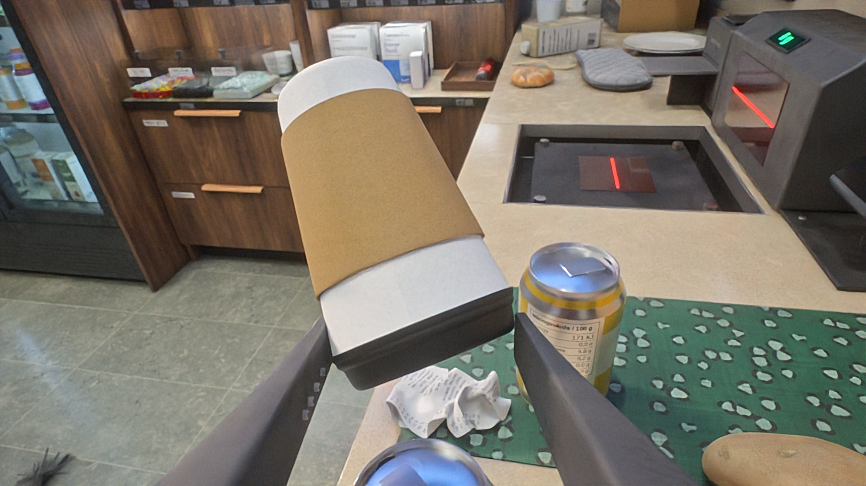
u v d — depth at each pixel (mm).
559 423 115
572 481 106
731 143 703
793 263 483
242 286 2069
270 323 1860
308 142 157
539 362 135
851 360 375
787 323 412
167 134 1881
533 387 142
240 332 1827
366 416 359
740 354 387
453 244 150
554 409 120
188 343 1792
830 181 482
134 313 1958
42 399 1606
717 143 741
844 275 454
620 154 781
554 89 1024
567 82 1063
